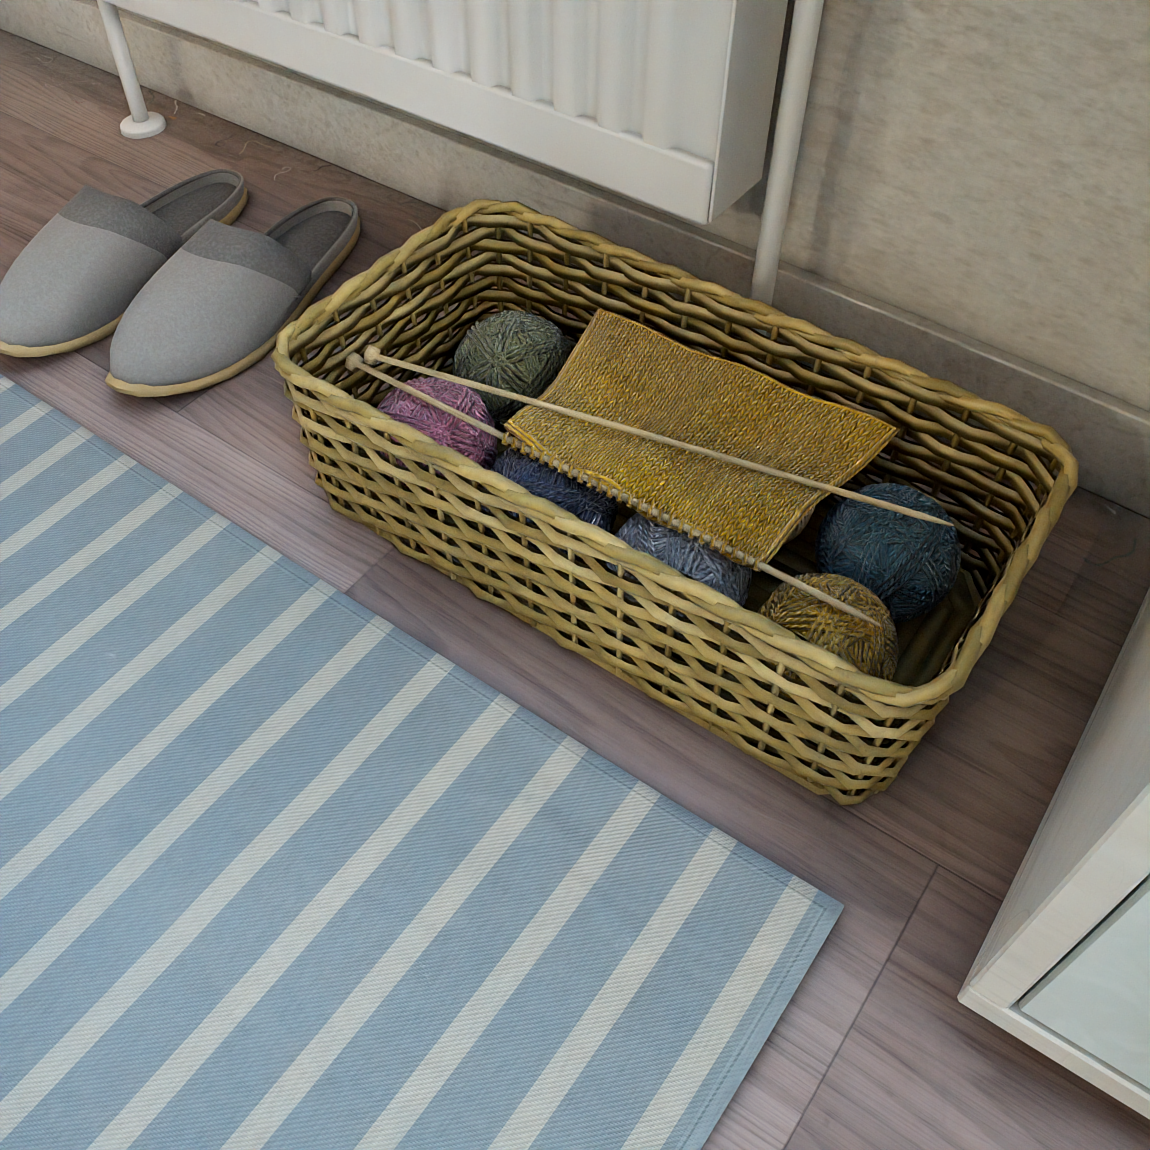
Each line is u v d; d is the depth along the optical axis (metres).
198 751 0.564
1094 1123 0.457
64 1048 0.466
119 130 0.996
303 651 0.607
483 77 0.673
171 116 1.012
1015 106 0.584
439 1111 0.453
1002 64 0.573
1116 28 0.527
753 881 0.521
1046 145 0.587
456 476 0.556
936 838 0.545
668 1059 0.468
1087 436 0.677
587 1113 0.454
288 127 0.957
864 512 0.584
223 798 0.547
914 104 0.618
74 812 0.541
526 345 0.670
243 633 0.614
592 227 0.818
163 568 0.645
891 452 0.634
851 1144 0.453
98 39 1.044
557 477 0.597
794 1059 0.475
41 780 0.552
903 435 0.620
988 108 0.594
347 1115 0.452
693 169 0.623
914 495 0.591
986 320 0.682
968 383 0.706
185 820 0.539
